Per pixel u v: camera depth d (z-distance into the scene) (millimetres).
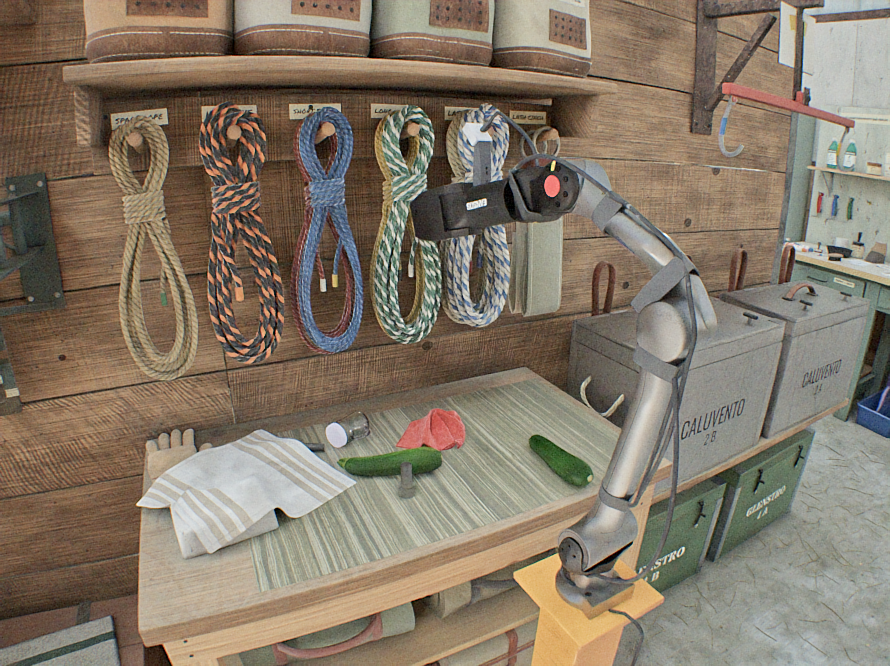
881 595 1508
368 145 1024
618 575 758
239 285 911
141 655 929
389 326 1077
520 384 1392
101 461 1046
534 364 1525
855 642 1346
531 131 1147
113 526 1098
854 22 2654
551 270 1206
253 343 968
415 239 1071
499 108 1126
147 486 924
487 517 889
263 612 697
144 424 1072
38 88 783
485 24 887
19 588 1019
